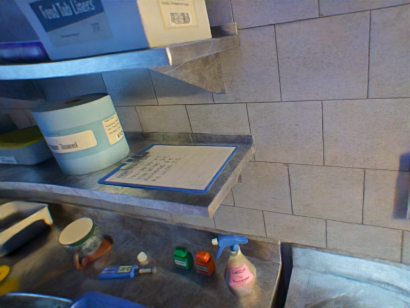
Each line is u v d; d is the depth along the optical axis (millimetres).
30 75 510
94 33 466
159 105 819
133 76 805
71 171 693
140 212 1104
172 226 1026
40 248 1152
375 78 565
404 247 715
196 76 591
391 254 740
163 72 484
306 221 801
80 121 653
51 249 1131
